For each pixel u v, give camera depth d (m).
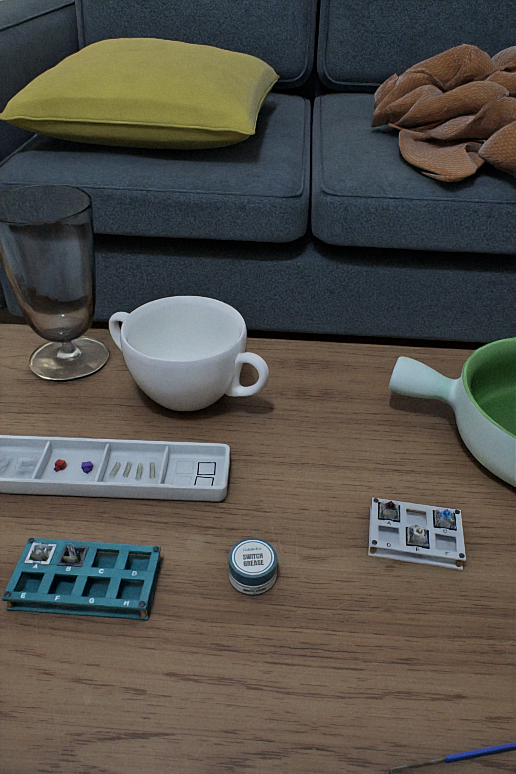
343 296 1.100
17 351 0.599
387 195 0.967
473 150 1.042
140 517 0.439
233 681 0.348
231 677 0.349
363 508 0.451
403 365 0.512
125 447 0.482
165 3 1.344
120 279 1.109
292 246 1.087
